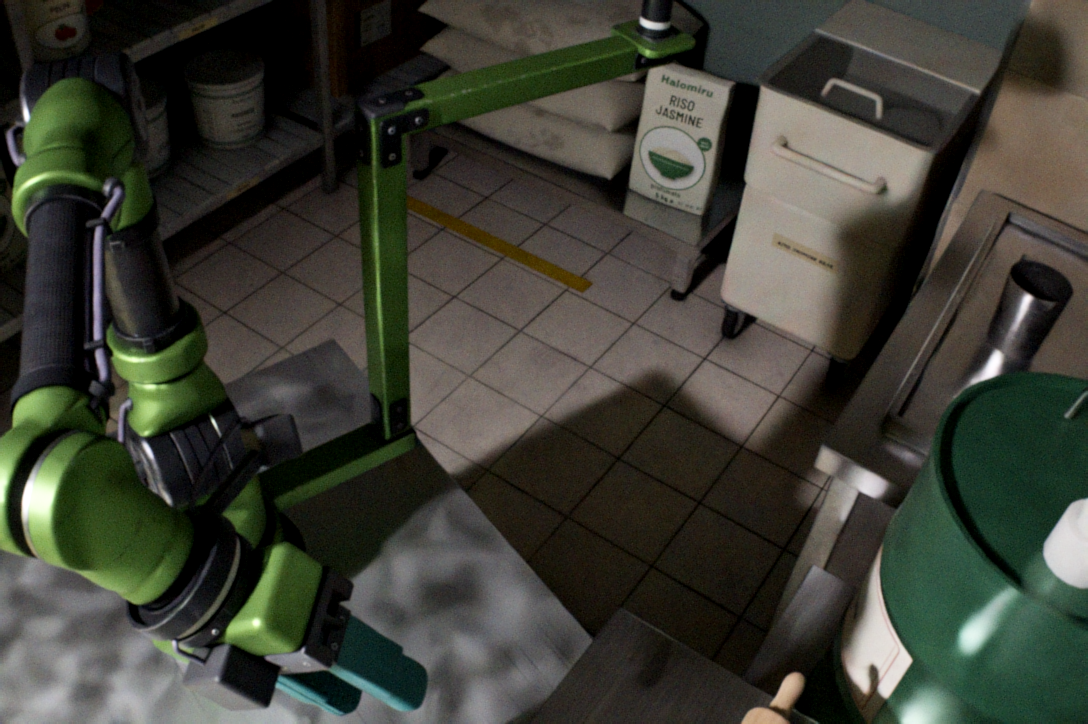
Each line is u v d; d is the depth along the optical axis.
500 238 2.698
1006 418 0.849
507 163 2.602
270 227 2.665
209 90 2.429
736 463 2.181
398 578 1.021
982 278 1.439
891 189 1.928
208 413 0.817
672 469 2.155
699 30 2.659
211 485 0.825
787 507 2.101
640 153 2.462
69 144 0.543
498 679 0.947
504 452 2.157
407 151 2.979
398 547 1.048
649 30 0.903
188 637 0.469
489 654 0.966
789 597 1.390
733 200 2.557
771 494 2.124
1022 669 0.738
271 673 0.493
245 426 0.528
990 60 2.140
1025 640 0.721
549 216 2.787
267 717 0.897
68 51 1.934
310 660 0.480
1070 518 0.715
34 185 0.521
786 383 2.375
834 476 1.197
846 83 1.891
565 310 2.504
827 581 1.236
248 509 0.883
